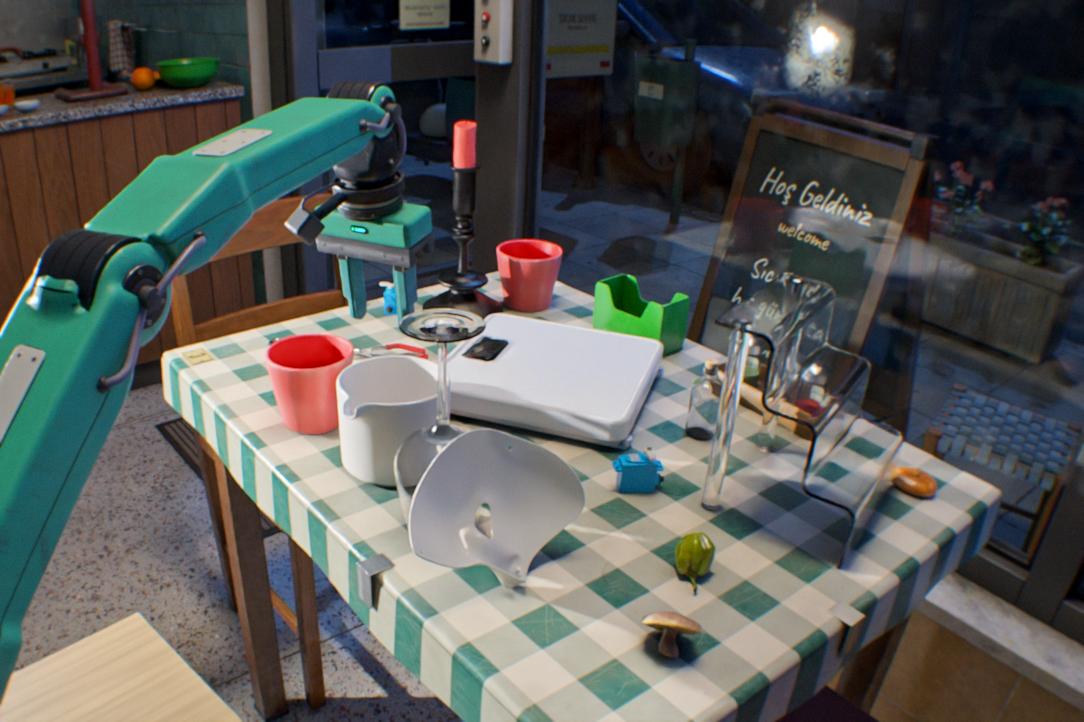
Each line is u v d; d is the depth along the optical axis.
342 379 0.969
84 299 0.510
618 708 0.676
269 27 2.540
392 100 0.769
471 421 1.092
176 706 0.808
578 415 1.019
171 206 0.559
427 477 0.794
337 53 2.563
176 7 2.976
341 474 0.983
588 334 1.229
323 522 0.909
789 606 0.780
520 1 1.621
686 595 0.798
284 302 1.758
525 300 1.398
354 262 0.885
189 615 1.874
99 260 0.510
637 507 0.927
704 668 0.713
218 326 1.677
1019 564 1.116
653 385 1.184
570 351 1.177
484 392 1.068
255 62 2.585
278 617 1.876
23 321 0.523
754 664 0.715
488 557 0.795
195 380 1.193
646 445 1.042
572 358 1.157
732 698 0.681
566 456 1.019
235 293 2.874
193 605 1.903
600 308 1.310
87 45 2.389
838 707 1.037
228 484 1.336
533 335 1.223
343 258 0.879
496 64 1.741
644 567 0.836
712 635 0.749
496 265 1.948
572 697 0.688
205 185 0.570
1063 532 1.027
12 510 0.471
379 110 0.748
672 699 0.683
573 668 0.717
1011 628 1.076
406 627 0.801
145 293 0.528
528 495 0.838
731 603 0.786
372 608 0.853
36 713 0.788
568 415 1.024
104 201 2.484
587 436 1.026
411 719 1.624
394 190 0.805
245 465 1.067
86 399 0.507
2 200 2.303
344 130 0.706
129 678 0.838
